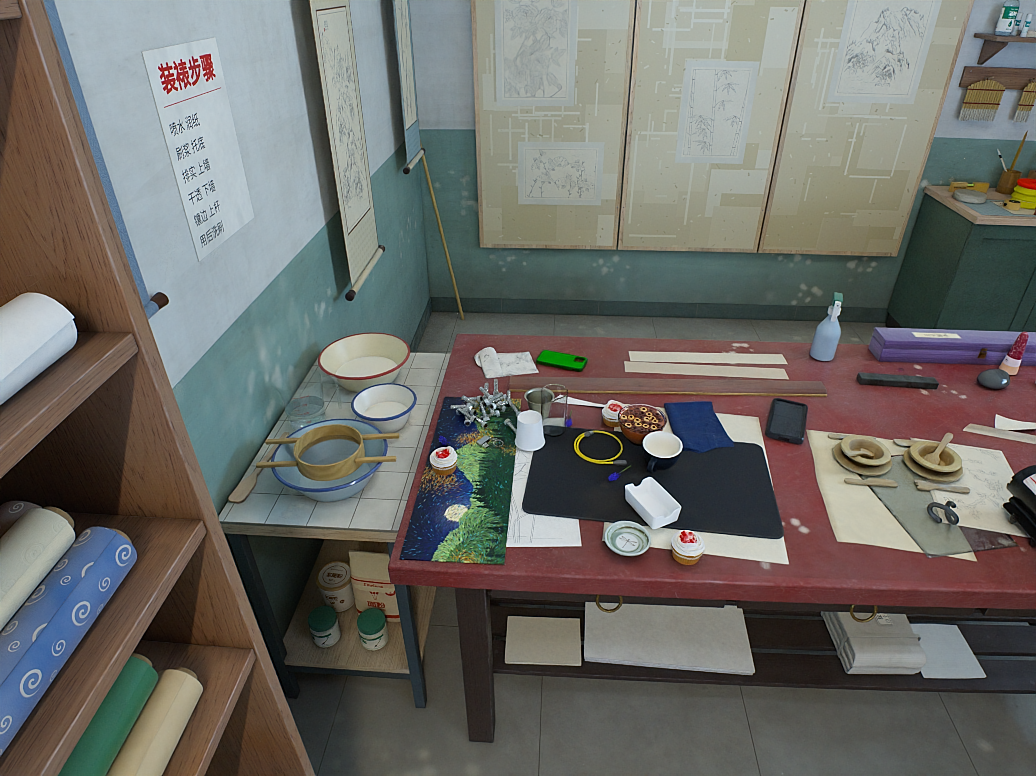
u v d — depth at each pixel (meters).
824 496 1.456
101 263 0.550
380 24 2.719
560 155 3.430
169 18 1.246
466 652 1.553
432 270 3.908
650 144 3.368
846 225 3.522
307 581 2.032
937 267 3.302
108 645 0.580
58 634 0.539
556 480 1.509
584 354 2.007
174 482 0.689
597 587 1.287
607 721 1.831
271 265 1.762
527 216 3.628
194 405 1.396
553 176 3.494
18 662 0.505
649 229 3.619
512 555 1.322
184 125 1.316
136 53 1.153
